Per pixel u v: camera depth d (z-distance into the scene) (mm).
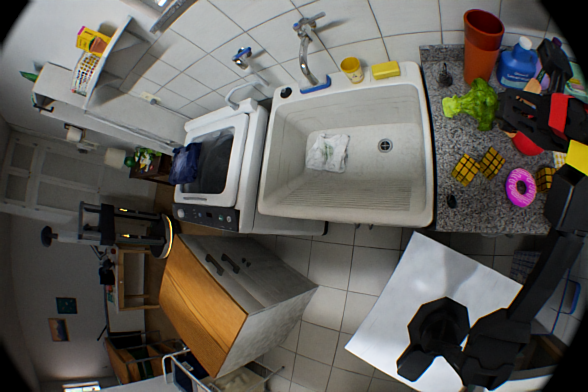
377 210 624
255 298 1068
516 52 267
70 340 2248
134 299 2880
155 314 2883
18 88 575
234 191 847
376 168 909
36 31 292
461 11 318
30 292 1777
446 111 481
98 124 1087
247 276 1257
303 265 1646
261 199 847
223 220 869
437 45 475
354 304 1370
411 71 587
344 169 989
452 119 501
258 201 850
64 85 626
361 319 1317
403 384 1010
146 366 2312
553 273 98
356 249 1445
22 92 636
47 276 2173
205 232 2369
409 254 601
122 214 2128
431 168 527
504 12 231
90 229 1804
